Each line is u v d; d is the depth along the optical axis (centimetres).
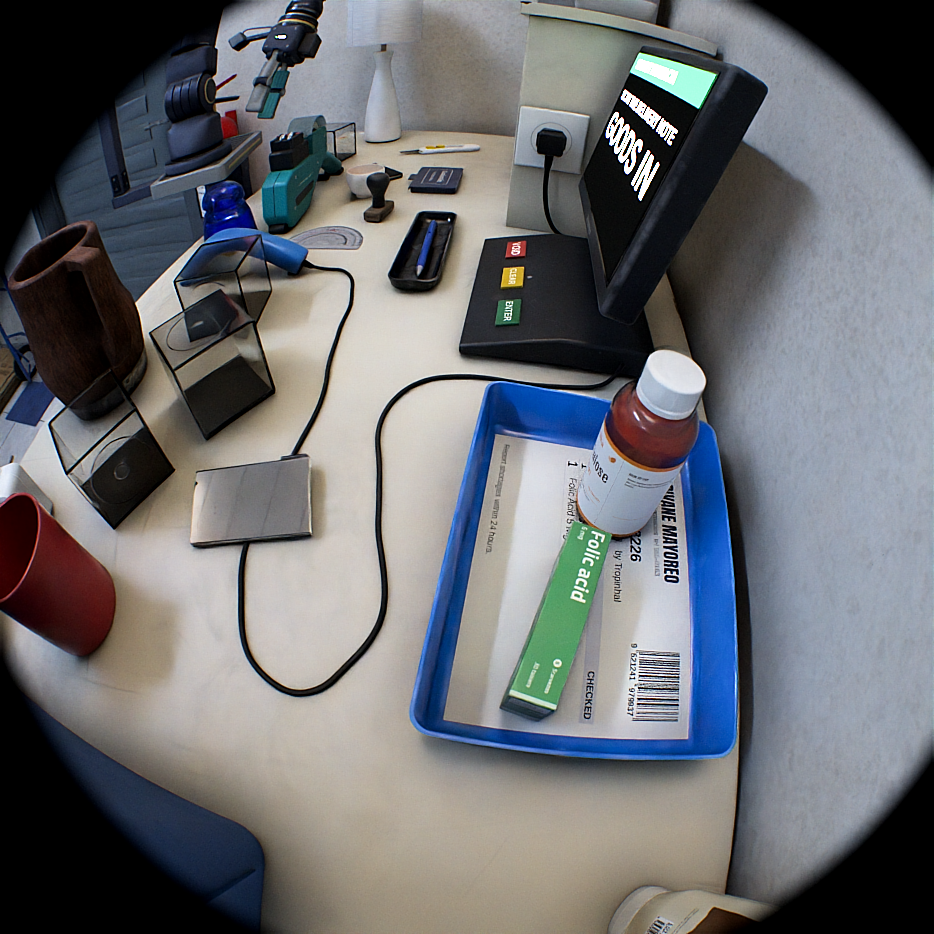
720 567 27.8
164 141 101.2
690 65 21.9
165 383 38.2
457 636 27.2
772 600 26.5
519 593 29.1
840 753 15.2
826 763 15.9
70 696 19.9
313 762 21.8
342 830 19.4
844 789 13.6
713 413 41.4
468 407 38.6
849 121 16.9
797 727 19.7
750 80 17.0
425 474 34.4
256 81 41.1
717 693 23.4
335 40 75.0
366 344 42.5
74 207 114.3
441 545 31.1
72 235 27.0
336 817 19.9
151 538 28.7
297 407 37.3
